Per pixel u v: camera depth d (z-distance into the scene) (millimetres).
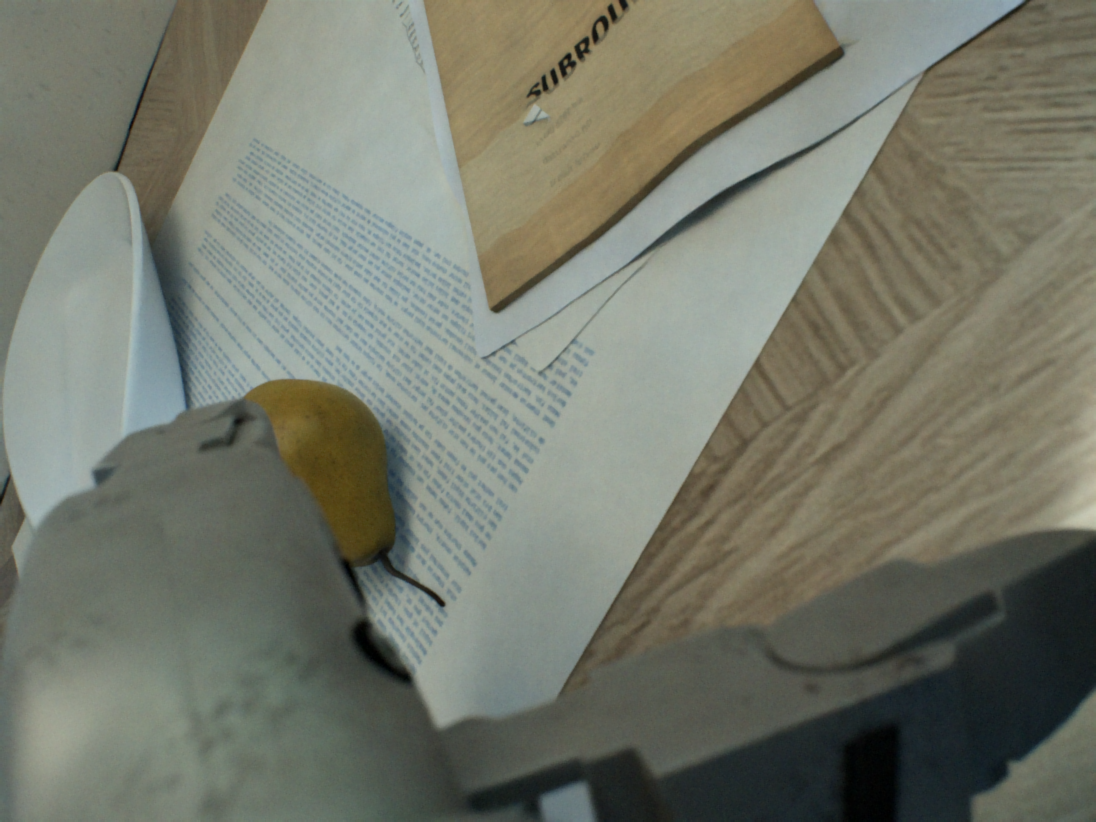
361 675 77
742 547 230
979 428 197
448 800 68
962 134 219
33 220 658
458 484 312
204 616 79
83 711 71
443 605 299
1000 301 202
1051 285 195
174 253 556
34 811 65
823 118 245
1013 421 193
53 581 85
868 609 100
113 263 597
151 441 153
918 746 87
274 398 311
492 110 349
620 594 252
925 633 94
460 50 377
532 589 275
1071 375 187
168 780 65
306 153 465
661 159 274
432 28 398
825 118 245
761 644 103
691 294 263
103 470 138
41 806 65
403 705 76
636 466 260
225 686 72
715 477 241
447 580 303
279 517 95
